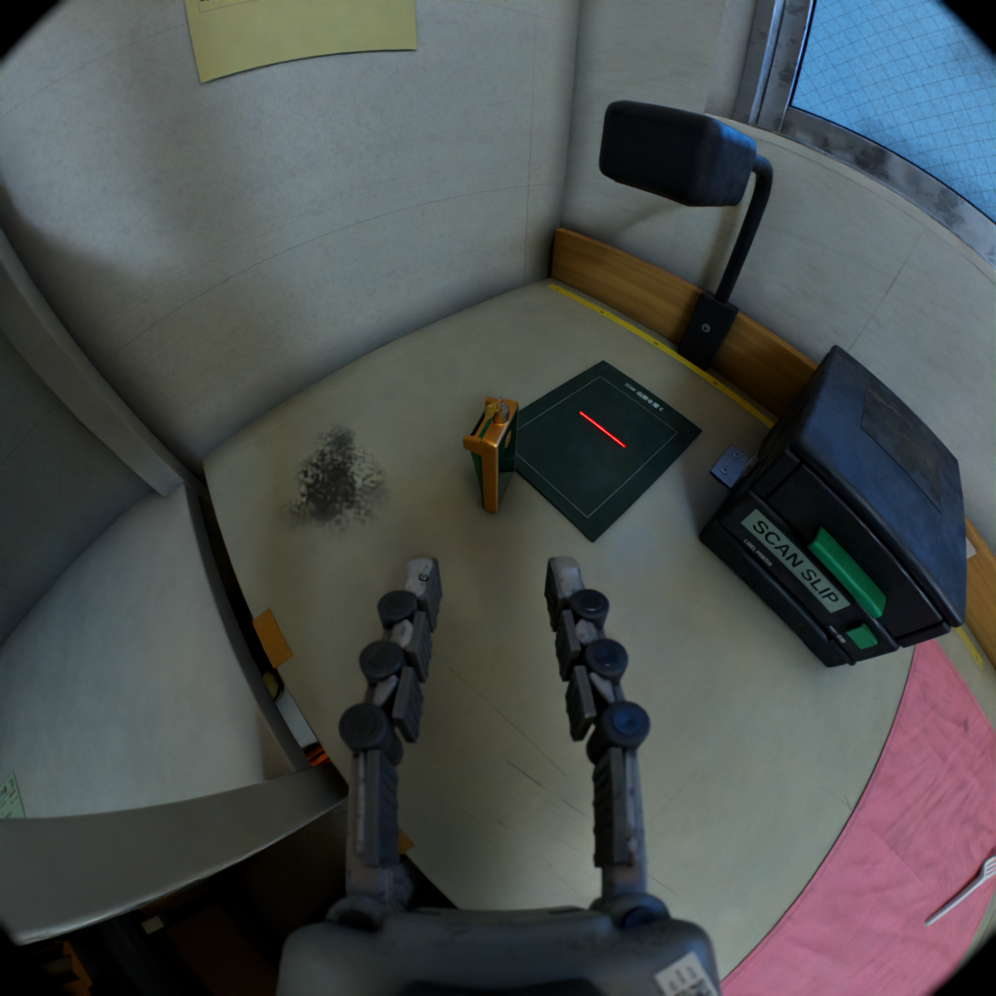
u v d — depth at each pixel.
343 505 0.307
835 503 0.163
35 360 0.120
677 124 0.099
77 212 0.101
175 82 0.085
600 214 0.422
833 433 0.171
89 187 0.096
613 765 0.073
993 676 0.155
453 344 0.431
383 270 0.369
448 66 0.206
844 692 0.203
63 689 0.167
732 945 0.097
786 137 0.213
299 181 0.229
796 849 0.136
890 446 0.168
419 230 0.358
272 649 0.235
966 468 0.190
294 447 0.343
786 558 0.213
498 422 0.232
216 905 0.384
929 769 0.132
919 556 0.123
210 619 0.234
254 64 0.114
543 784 0.193
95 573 0.242
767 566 0.234
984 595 0.178
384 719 0.084
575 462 0.329
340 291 0.351
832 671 0.216
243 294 0.273
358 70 0.170
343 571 0.274
